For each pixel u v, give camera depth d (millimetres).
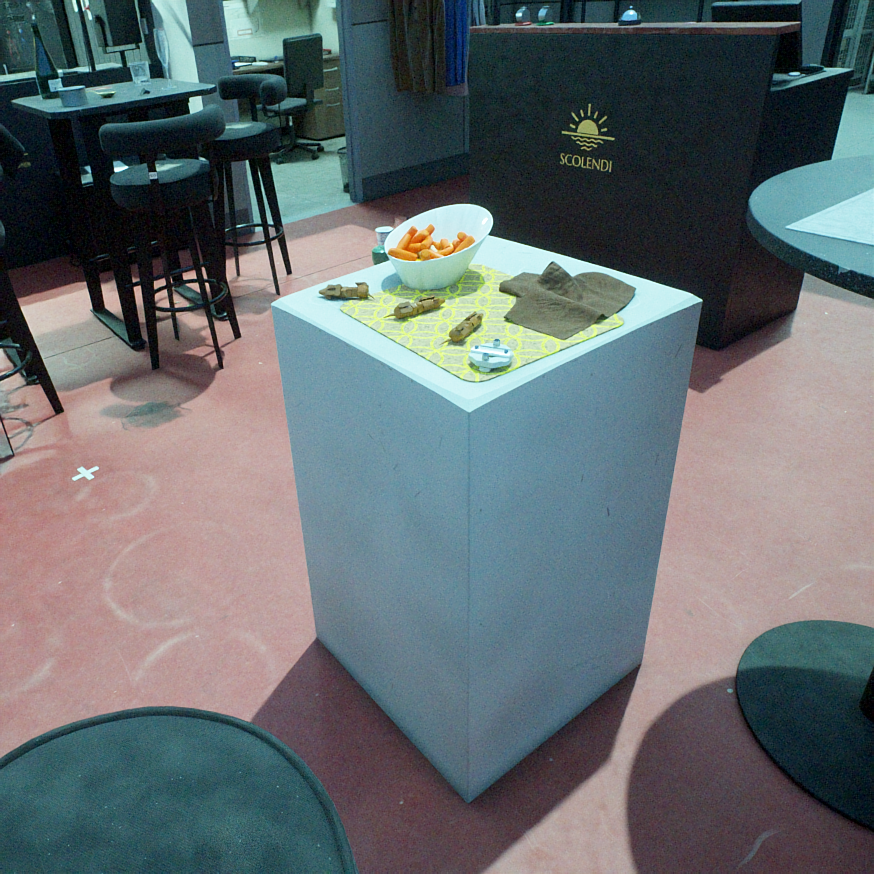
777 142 2587
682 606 1797
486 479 1071
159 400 2912
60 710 1681
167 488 2397
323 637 1768
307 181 5855
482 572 1154
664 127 2761
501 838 1357
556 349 1102
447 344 1146
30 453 2651
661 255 2954
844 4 3743
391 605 1397
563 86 3060
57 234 4603
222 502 2308
